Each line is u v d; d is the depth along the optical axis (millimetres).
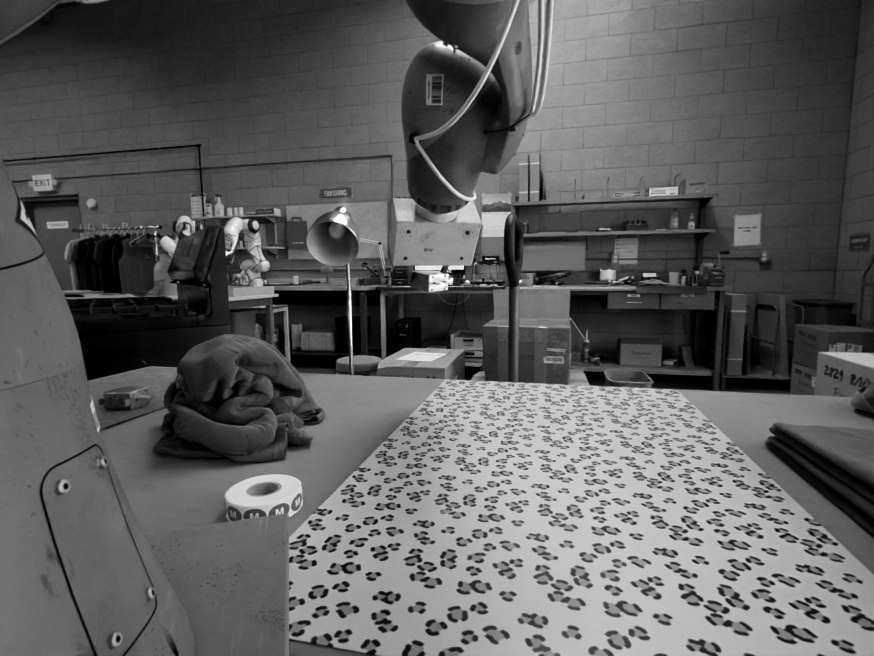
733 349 4154
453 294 5204
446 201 675
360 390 940
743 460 574
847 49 4136
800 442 553
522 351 2394
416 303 5313
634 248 4720
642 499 478
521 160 4547
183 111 5697
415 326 4915
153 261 5866
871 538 408
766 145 4360
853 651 286
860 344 3272
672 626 307
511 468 557
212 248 1528
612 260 4739
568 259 4628
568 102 4702
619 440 646
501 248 5025
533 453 602
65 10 5906
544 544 401
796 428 576
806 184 4324
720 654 285
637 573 361
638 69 4525
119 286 5493
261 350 649
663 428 694
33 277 179
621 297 4114
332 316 5571
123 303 1563
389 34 5025
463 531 422
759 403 824
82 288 5635
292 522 442
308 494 498
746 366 4159
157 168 5876
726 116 4406
